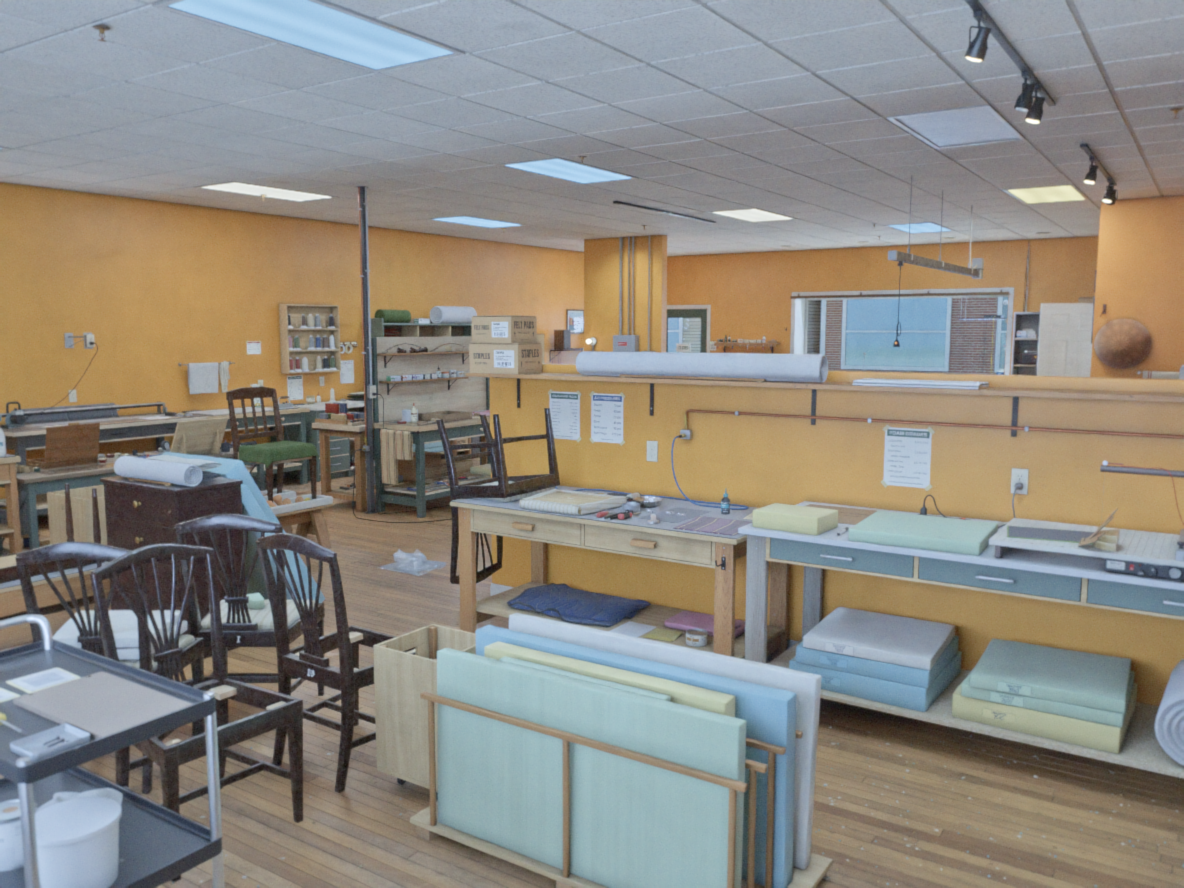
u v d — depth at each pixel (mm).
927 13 3901
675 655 3193
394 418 9203
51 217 8715
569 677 2941
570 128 6115
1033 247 13603
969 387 4117
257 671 4834
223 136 6372
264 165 7512
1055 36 4189
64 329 8881
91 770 3751
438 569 6883
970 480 4392
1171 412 3925
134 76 4858
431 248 12878
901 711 3930
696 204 9854
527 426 5795
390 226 11985
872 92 5182
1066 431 4129
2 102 5416
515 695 3007
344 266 11635
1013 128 6100
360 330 11920
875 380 4349
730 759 2598
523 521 4951
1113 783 3646
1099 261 9597
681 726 2677
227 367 10260
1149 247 9347
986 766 3787
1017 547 3812
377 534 8054
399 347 9007
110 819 2101
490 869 3065
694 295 16659
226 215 10226
